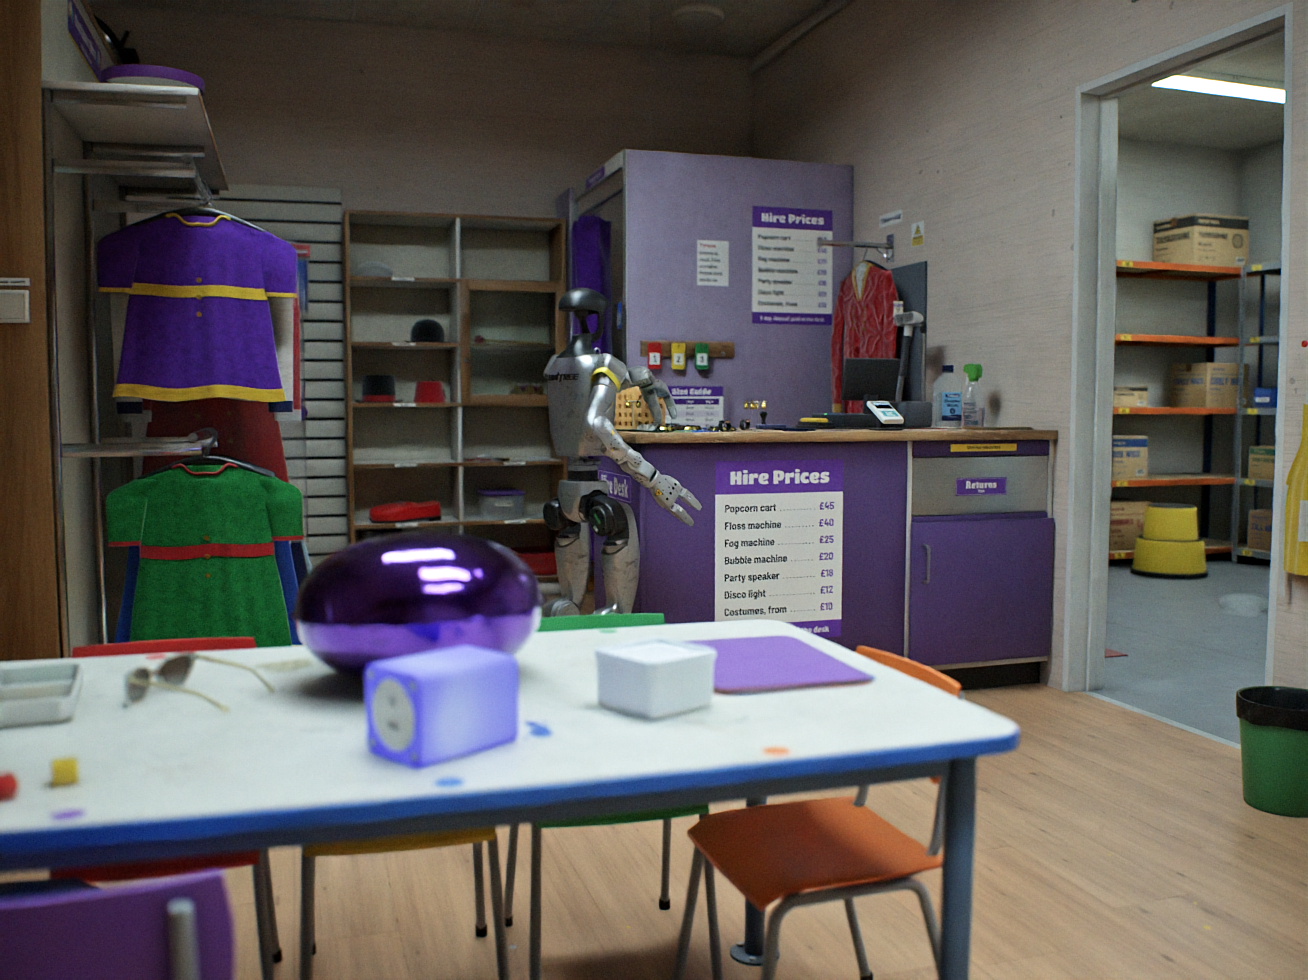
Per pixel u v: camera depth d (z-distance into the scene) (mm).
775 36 5991
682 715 1404
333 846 1694
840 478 3672
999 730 1330
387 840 1720
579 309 3247
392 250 5871
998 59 4144
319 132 5726
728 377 5150
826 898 1524
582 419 3216
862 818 1770
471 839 1743
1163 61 3346
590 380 3200
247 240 3453
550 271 6093
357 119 5776
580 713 1414
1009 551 3862
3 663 1669
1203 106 6343
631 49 6170
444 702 1208
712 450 3535
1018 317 4086
